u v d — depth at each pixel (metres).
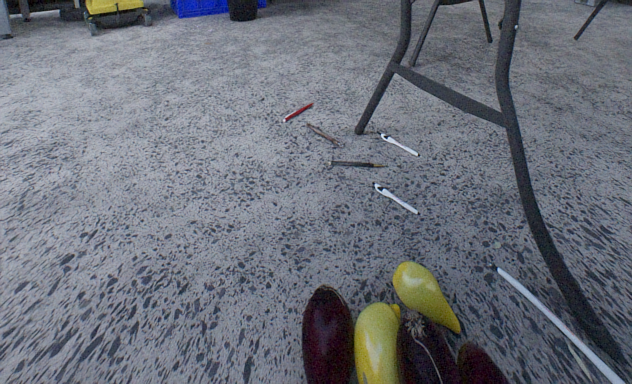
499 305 0.528
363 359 0.428
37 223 0.683
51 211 0.699
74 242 0.632
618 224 0.684
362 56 1.600
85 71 1.404
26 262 0.626
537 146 0.903
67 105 1.112
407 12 0.774
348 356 0.431
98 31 1.961
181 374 0.473
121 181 0.777
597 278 0.593
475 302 0.525
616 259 0.627
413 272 0.502
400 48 0.799
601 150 0.872
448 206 0.720
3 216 0.716
